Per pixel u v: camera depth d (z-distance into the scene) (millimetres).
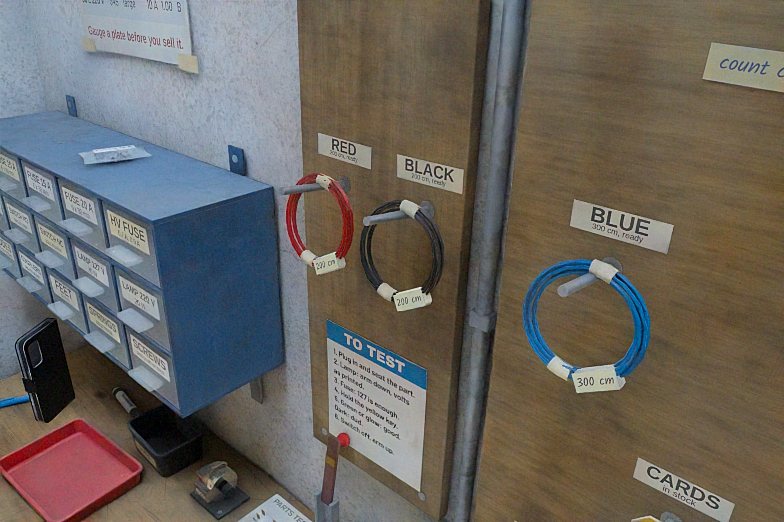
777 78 357
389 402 696
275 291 801
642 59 405
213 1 723
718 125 387
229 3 705
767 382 415
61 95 1092
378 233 624
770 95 363
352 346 708
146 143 910
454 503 715
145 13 818
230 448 1056
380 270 639
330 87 605
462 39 490
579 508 561
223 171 793
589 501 550
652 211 432
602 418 514
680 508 491
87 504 900
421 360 641
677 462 480
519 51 478
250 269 758
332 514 773
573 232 479
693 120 396
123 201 686
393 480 740
